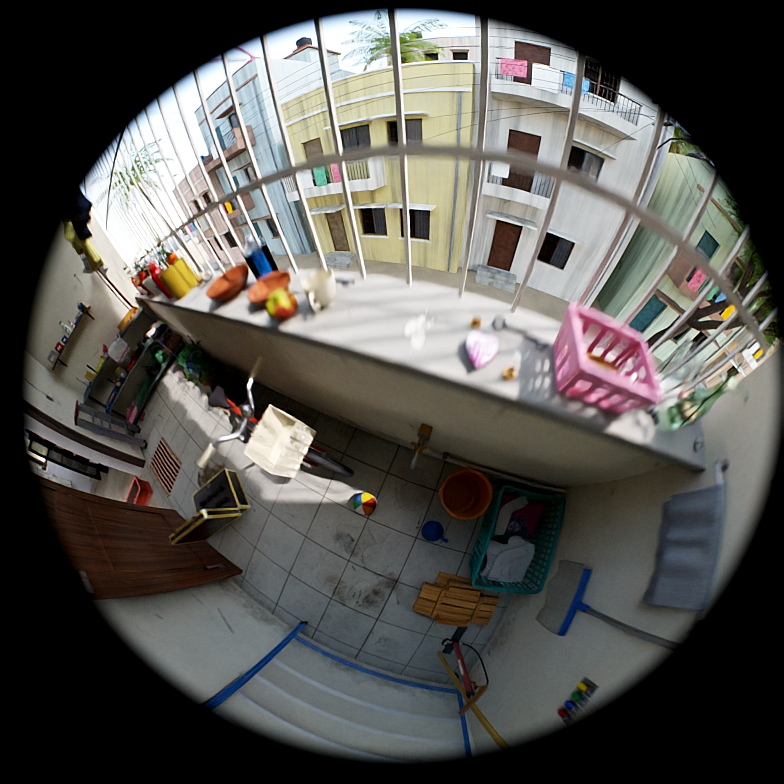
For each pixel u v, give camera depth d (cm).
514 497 96.2
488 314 41.7
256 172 26.4
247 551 93.1
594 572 41.0
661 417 26.9
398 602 81.6
